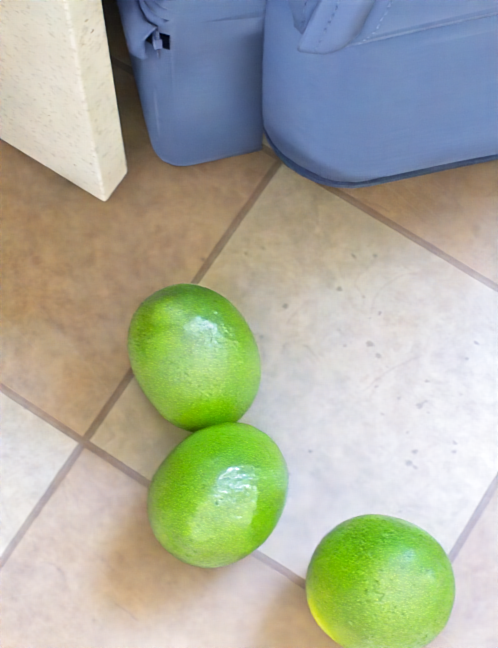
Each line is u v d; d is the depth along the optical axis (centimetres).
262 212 60.2
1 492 56.0
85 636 54.2
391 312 58.8
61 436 56.8
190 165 60.8
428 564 49.1
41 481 56.2
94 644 54.2
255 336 58.4
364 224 60.1
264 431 57.1
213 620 54.6
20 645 54.1
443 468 56.7
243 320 53.9
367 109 51.0
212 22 49.4
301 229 59.9
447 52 47.9
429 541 50.1
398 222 60.1
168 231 59.8
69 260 59.3
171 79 52.5
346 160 55.5
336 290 59.1
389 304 58.9
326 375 57.9
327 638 54.4
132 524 55.7
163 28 49.2
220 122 56.9
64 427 57.0
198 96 54.2
